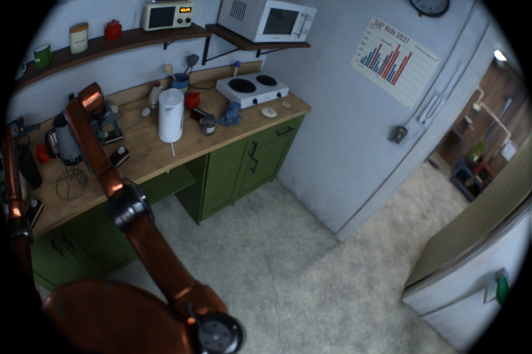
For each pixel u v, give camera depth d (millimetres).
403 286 1936
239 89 1487
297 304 1628
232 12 1180
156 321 330
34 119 780
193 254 1680
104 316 292
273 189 2334
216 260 1706
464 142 3648
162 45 1178
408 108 1303
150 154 1056
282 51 1786
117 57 1009
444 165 3959
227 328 372
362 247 2149
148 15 863
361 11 1228
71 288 300
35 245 625
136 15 915
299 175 2197
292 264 1857
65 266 868
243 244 1863
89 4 666
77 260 921
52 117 878
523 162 1133
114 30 785
